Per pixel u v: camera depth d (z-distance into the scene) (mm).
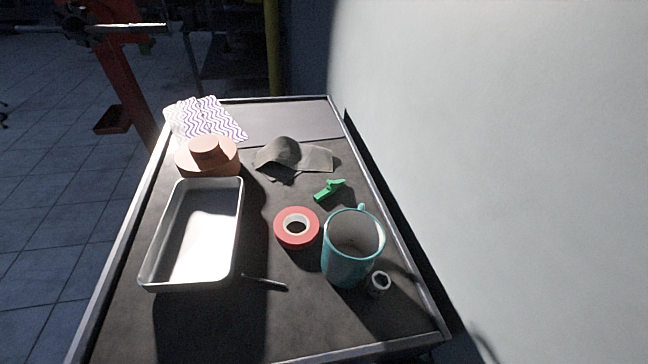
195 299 341
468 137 312
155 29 791
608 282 191
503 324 287
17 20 4012
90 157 1756
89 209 1437
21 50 3147
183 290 333
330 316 332
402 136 464
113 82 971
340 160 564
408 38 417
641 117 166
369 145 620
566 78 205
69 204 1457
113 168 1686
